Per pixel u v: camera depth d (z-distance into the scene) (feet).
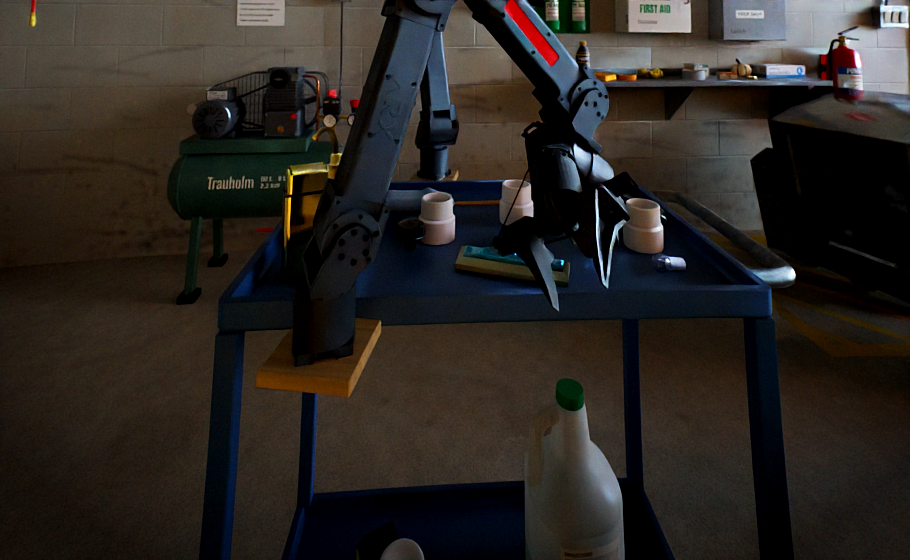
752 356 1.939
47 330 6.132
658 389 5.115
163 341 5.843
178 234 7.985
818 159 8.385
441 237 2.432
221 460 1.775
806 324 6.301
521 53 1.899
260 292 1.995
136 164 7.965
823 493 4.139
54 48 7.915
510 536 2.912
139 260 7.789
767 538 1.900
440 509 3.052
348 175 1.593
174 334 5.964
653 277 2.137
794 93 8.749
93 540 3.758
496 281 2.089
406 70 1.681
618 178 1.671
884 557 3.726
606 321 6.233
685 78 8.331
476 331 6.001
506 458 4.299
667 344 5.816
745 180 9.146
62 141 7.863
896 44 9.635
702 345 5.817
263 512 3.876
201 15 8.192
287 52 8.320
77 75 7.932
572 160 1.871
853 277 7.302
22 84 7.841
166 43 8.108
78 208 7.842
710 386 5.183
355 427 4.603
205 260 7.763
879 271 6.995
